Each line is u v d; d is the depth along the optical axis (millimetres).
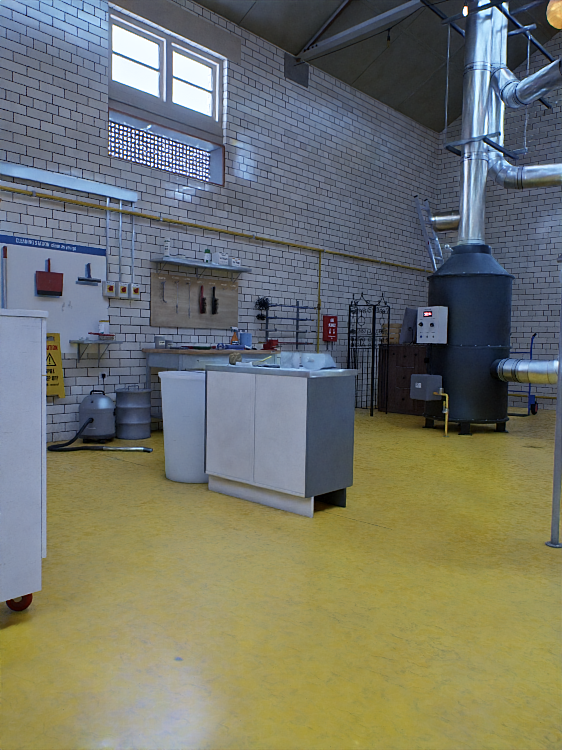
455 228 7241
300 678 1818
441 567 2747
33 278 5622
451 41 8849
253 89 7546
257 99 7604
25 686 1748
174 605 2300
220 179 7317
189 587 2470
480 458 5420
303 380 3448
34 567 2113
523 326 9987
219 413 3941
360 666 1892
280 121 7925
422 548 2998
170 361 6245
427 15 8223
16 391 2036
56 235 5776
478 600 2399
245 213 7552
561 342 3019
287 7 7318
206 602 2332
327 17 7665
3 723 1579
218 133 7235
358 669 1874
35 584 2118
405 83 9343
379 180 9631
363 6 7705
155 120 6580
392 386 8820
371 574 2647
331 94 8656
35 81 5557
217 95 7237
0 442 2006
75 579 2529
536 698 1738
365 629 2137
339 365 9111
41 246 5662
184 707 1663
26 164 5535
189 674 1828
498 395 6853
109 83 6179
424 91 9680
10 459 2033
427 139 10636
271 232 7905
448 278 6857
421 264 10699
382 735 1560
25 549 2086
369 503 3822
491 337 6765
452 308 6834
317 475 3508
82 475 4445
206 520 3394
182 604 2310
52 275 5678
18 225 5509
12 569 2056
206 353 6347
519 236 9993
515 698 1736
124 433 6066
